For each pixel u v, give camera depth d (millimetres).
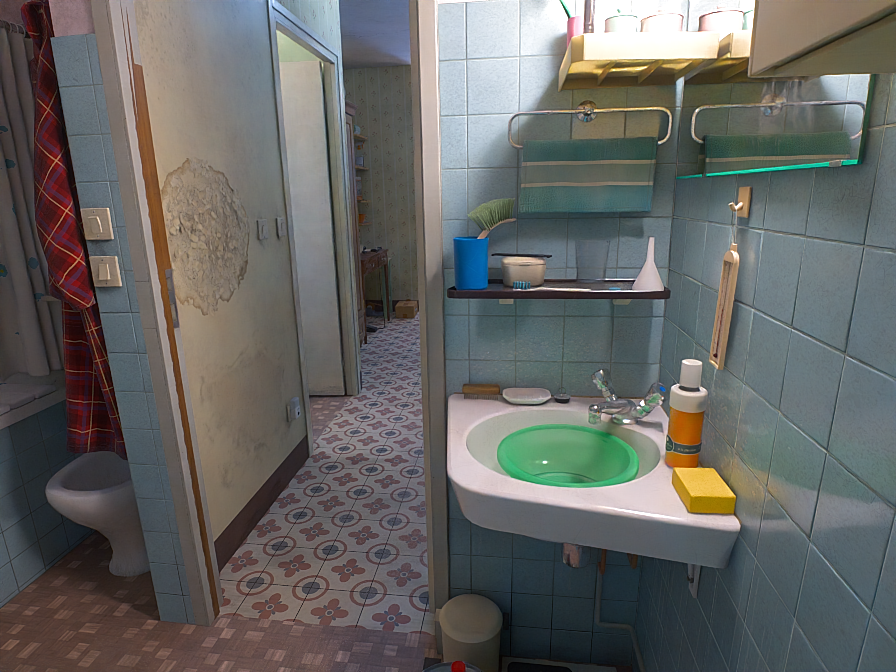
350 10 3701
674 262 1118
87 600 1727
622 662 1443
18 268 1755
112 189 1291
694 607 960
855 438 516
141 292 1352
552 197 1105
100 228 1310
